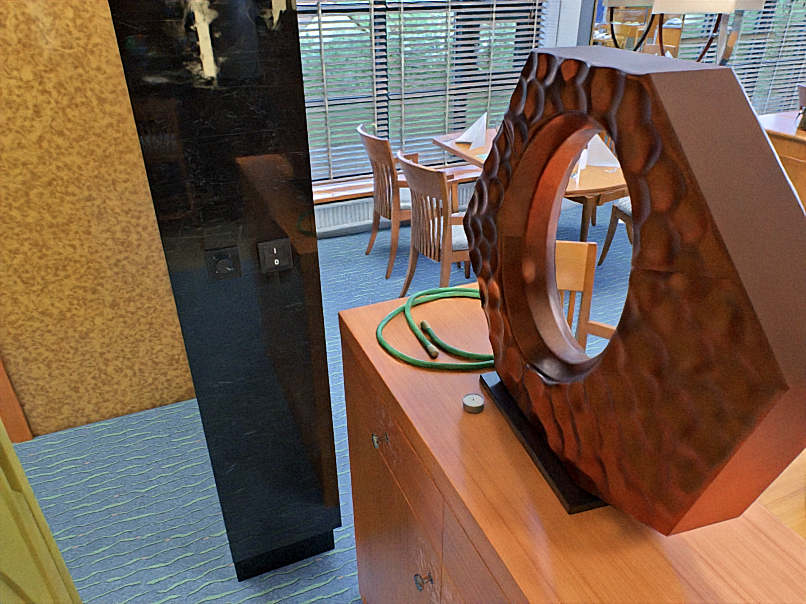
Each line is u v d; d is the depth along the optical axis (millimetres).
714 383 573
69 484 2303
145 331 2529
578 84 719
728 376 557
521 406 1028
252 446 1695
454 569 980
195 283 1416
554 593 748
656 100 600
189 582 1921
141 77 1185
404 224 4675
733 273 536
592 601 738
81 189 2193
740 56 5467
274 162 1363
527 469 937
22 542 1380
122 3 1119
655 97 601
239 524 1805
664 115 593
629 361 696
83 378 2514
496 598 837
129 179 2242
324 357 1656
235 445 1670
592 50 797
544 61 799
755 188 576
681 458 637
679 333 612
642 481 706
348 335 1341
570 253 2055
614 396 743
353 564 1972
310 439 1767
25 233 2185
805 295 539
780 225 564
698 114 600
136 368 2587
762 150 597
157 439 2523
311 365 1651
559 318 1044
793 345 516
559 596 744
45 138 2078
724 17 4599
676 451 640
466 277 3813
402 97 4349
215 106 1262
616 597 742
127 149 2194
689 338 603
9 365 2371
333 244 4354
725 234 549
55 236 2229
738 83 627
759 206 569
